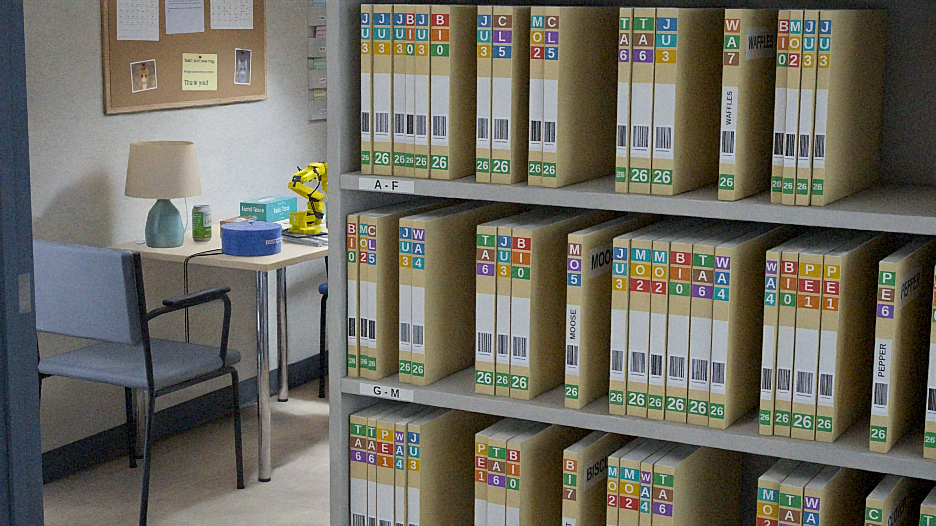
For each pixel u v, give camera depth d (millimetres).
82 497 4888
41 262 4585
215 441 5510
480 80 2094
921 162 2139
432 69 2127
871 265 2054
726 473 2250
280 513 4755
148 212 5159
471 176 2188
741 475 2318
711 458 2181
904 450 1919
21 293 3107
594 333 2119
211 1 5555
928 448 1884
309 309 6341
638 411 2059
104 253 4456
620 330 2048
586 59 2115
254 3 5788
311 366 6386
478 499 2201
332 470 2287
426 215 2222
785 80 1906
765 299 1951
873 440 1909
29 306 3130
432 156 2147
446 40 2110
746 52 1938
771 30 2024
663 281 2012
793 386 1957
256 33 5816
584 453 2125
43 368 4745
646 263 2022
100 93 5104
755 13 1957
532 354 2135
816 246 1978
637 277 2031
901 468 1887
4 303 3055
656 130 1991
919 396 2061
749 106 1968
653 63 1980
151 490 4963
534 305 2127
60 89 4935
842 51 1923
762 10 1981
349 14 2190
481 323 2154
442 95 2125
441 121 2132
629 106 2002
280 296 5971
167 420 5568
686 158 2029
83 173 5065
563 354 2231
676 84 1971
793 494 1970
